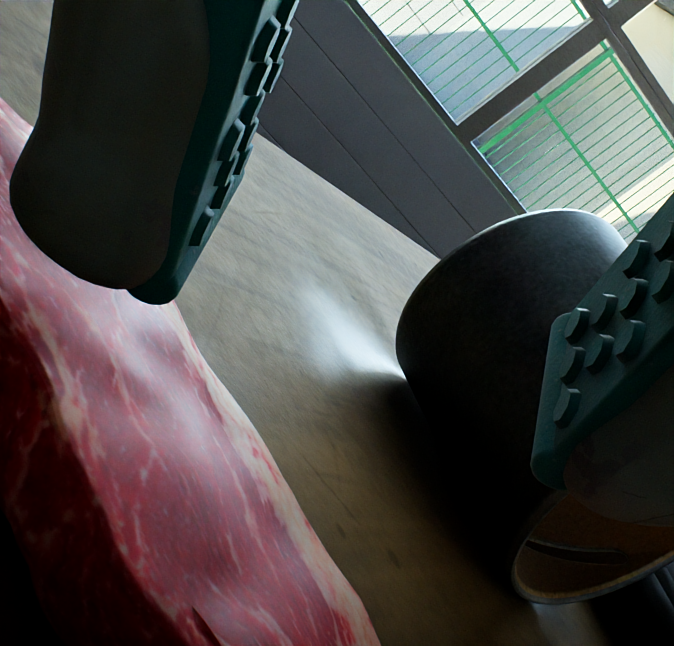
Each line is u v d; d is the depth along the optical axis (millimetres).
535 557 228
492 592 202
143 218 67
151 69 60
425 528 194
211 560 101
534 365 205
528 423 200
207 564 100
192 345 133
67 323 108
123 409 107
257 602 103
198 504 104
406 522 187
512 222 229
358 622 121
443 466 231
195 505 104
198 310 169
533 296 215
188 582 96
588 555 236
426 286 230
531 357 206
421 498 203
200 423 118
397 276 325
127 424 105
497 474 203
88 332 110
